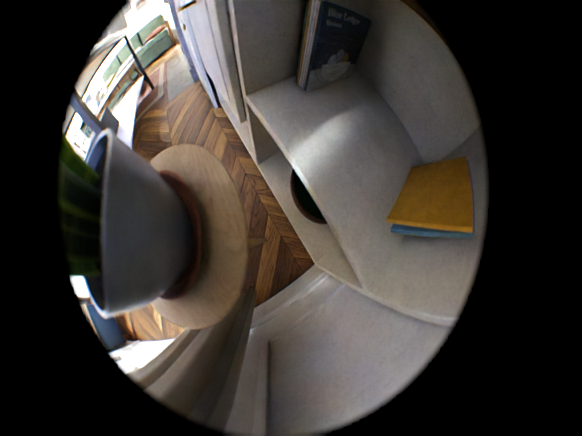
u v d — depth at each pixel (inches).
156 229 3.00
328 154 8.46
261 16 4.61
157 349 9.19
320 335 7.07
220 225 6.49
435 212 3.55
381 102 10.59
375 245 6.96
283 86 10.08
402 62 5.74
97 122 5.26
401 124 10.02
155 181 3.58
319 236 18.93
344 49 7.11
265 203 23.58
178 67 37.60
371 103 10.29
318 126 9.02
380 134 9.24
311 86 9.69
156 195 3.37
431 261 2.92
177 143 26.69
